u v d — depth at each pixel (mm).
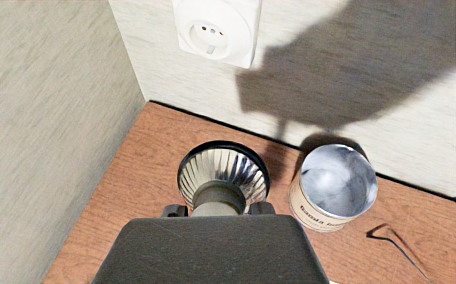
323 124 406
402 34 260
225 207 132
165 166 437
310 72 336
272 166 439
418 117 334
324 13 270
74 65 332
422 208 414
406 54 275
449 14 232
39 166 330
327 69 324
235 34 290
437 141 355
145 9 343
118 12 362
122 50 411
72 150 377
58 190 375
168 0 320
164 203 412
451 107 306
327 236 396
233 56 319
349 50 294
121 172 432
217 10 277
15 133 285
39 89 296
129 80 454
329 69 323
